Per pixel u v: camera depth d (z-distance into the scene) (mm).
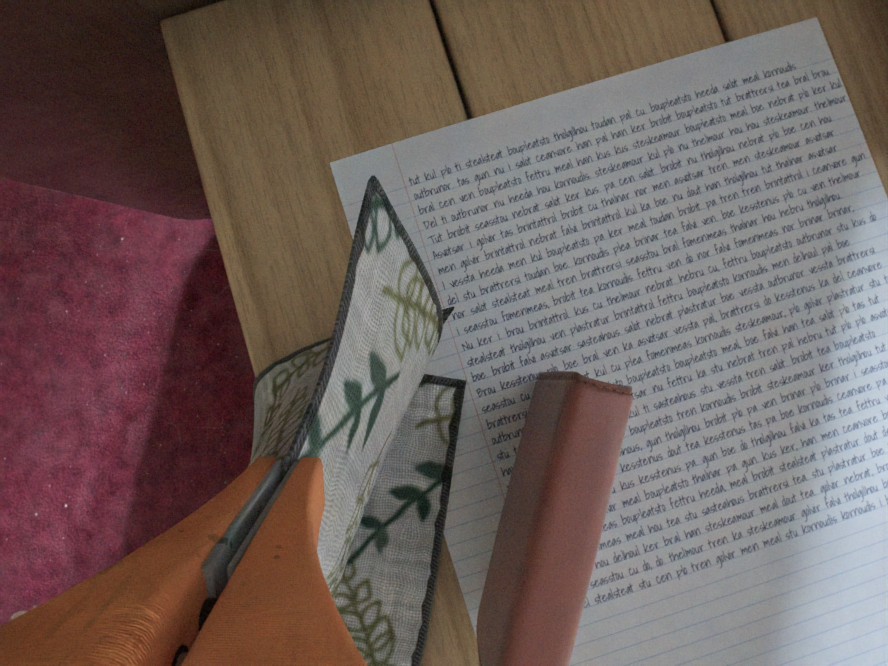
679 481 265
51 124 363
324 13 283
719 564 262
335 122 279
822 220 274
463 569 263
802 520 263
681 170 276
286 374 256
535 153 277
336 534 143
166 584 70
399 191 276
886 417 267
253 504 92
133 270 833
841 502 264
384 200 154
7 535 805
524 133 278
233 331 825
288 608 66
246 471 101
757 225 274
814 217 274
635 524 264
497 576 211
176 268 832
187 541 79
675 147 277
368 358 143
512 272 273
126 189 549
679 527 264
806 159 276
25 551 804
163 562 74
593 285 272
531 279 273
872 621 260
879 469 265
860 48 280
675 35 281
